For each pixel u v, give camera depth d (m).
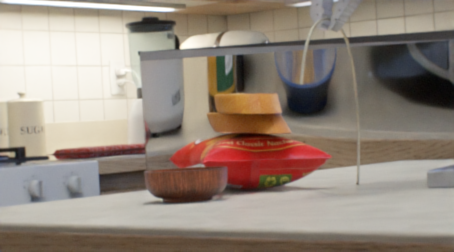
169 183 1.069
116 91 3.789
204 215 0.919
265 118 1.173
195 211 0.966
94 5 3.466
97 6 3.499
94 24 3.733
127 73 3.784
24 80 3.499
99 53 3.745
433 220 0.773
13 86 3.465
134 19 3.876
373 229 0.735
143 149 3.041
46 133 3.543
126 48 3.841
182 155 1.272
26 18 3.515
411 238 0.711
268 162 1.175
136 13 3.885
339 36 3.920
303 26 4.016
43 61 3.560
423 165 1.558
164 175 1.070
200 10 3.983
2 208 1.140
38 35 3.549
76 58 3.666
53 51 3.593
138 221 0.896
